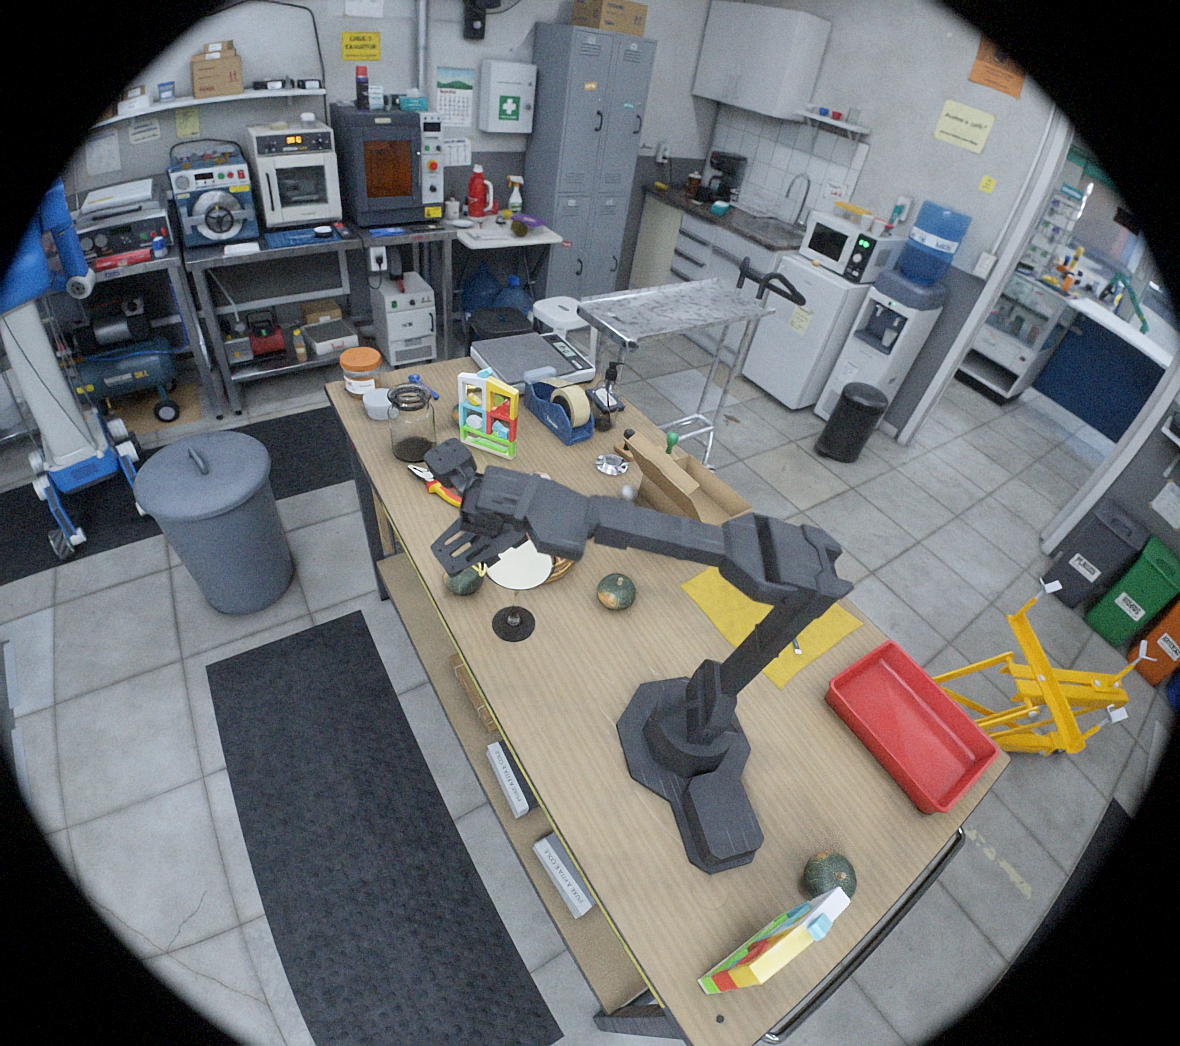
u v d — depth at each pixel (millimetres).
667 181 3867
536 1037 1163
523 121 2936
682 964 631
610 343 3783
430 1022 1154
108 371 2297
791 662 987
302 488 2378
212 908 1242
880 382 3020
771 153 3451
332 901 1315
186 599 1894
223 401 2759
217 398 2572
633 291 2112
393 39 2421
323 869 1366
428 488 1166
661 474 1045
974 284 2705
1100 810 1710
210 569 1680
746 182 3695
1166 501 2177
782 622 610
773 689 943
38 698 1517
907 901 794
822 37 2820
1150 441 2189
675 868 717
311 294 3056
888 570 2512
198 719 1597
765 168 3530
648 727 825
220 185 2105
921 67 2489
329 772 1555
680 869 716
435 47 2548
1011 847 1611
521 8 2614
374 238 2481
